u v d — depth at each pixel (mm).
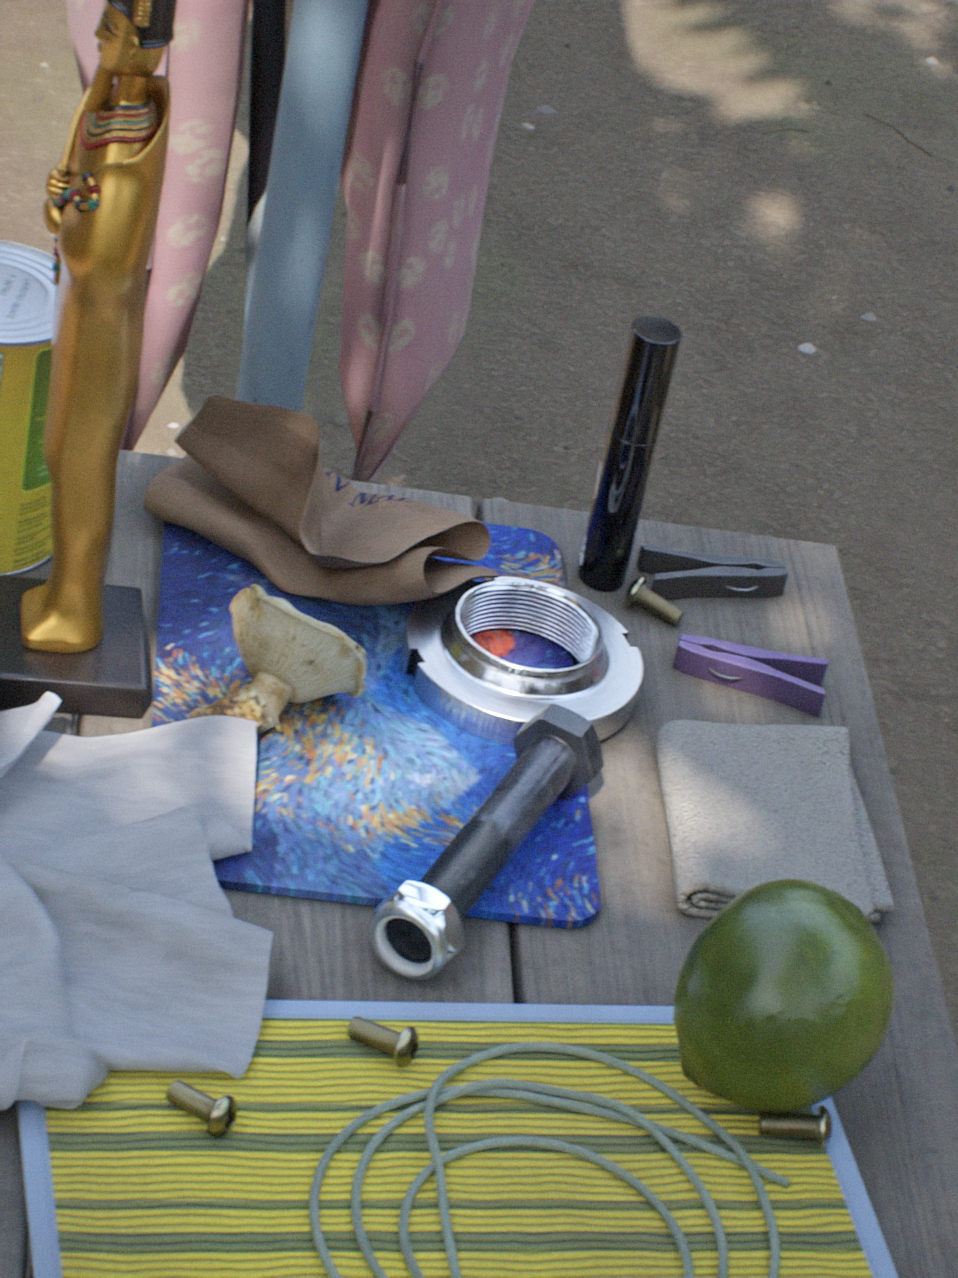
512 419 2551
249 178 1859
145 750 1191
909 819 2223
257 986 1092
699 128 3031
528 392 2589
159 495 1316
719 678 1307
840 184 2990
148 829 1143
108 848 1137
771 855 1204
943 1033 1160
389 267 1671
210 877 1143
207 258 1756
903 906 1214
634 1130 1085
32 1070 1031
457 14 1615
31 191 2705
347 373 1727
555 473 2498
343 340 1721
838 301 2806
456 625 1262
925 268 2886
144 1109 1051
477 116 1705
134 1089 1058
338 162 1560
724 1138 1083
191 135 1699
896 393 2695
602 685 1264
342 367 1729
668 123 3027
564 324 2687
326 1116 1064
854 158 3039
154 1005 1088
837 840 1219
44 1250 995
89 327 1135
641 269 2788
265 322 1597
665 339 1287
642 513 2475
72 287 1126
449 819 1200
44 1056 1034
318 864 1166
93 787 1175
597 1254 1036
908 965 1187
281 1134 1053
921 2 3365
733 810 1222
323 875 1161
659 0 3249
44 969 1072
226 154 1727
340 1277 1004
